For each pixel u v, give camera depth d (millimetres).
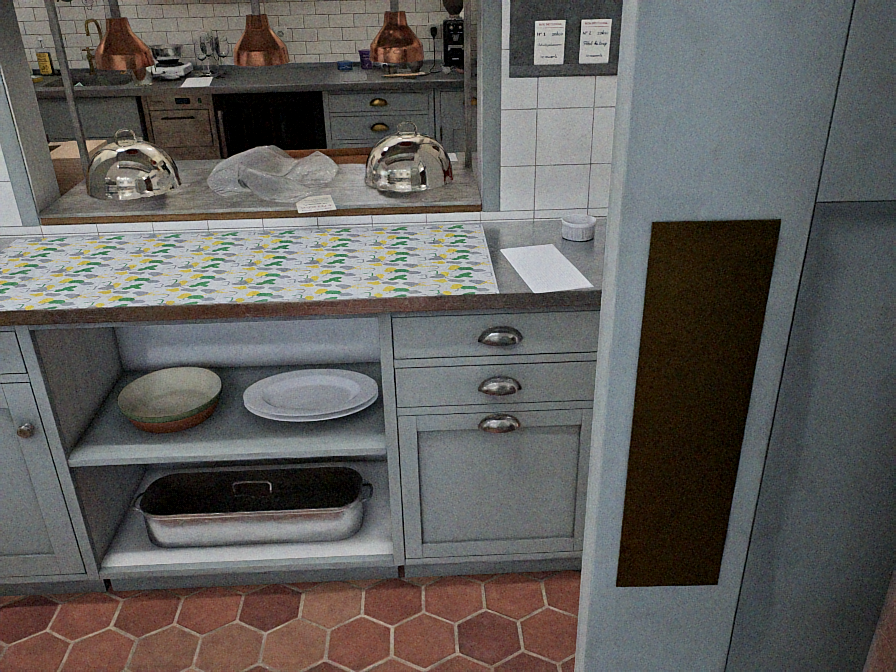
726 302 518
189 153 4561
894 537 615
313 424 2080
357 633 2070
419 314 1815
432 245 2049
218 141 4538
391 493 2038
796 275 512
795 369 552
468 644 2031
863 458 581
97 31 4769
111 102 4377
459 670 1960
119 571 2116
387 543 2195
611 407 555
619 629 651
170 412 2132
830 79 457
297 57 4887
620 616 645
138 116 4417
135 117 4419
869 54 452
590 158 2159
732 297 517
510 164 2155
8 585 2193
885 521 608
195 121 4480
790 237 500
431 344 1850
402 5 4782
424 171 2264
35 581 2114
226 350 2343
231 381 2290
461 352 1863
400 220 2212
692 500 591
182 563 2139
